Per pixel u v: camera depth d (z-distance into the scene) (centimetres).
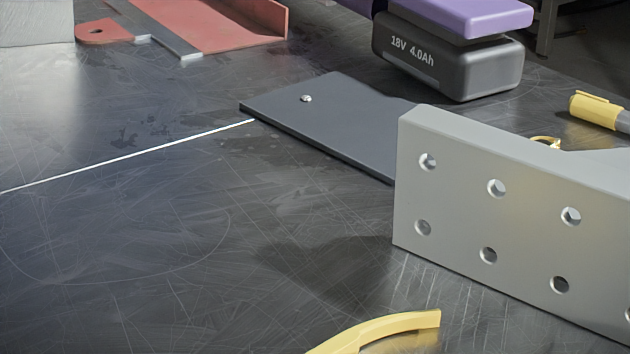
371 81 70.8
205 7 85.5
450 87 67.0
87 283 43.9
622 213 38.8
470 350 40.4
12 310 41.4
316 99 65.8
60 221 49.2
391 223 50.9
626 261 39.4
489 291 44.9
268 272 45.8
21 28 74.0
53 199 51.4
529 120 65.0
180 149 58.3
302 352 39.9
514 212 42.7
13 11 73.3
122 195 52.4
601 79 319.1
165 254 46.8
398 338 41.1
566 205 40.6
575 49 348.2
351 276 45.8
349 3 78.6
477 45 67.8
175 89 67.5
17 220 49.0
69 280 44.1
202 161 56.9
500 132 44.1
